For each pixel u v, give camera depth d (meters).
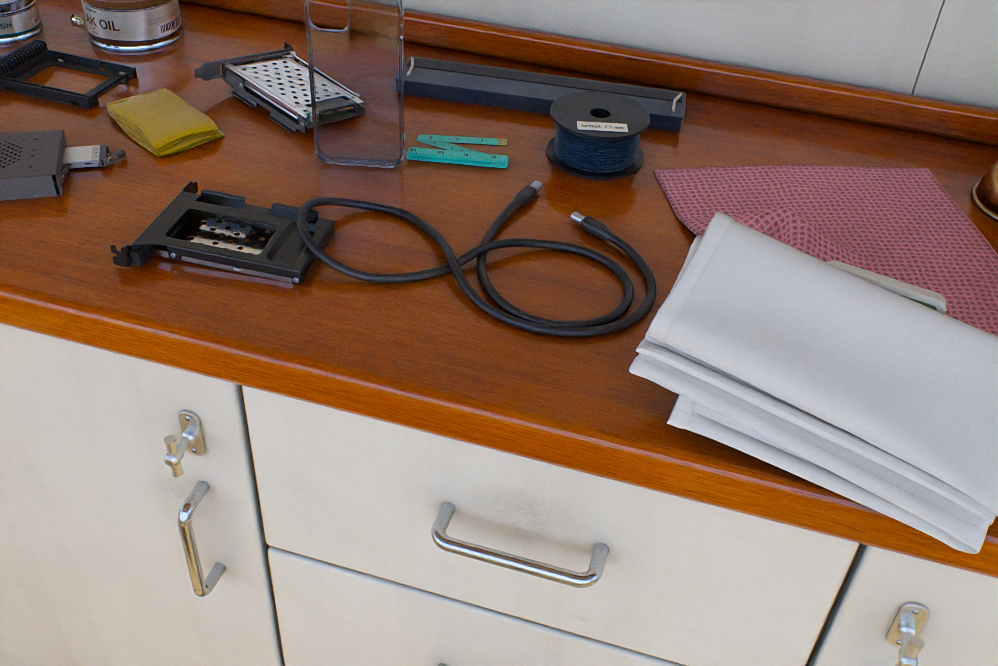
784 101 1.031
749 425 0.620
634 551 0.717
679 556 0.706
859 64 1.008
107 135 0.916
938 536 0.591
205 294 0.738
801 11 0.993
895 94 1.002
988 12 0.944
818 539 0.656
